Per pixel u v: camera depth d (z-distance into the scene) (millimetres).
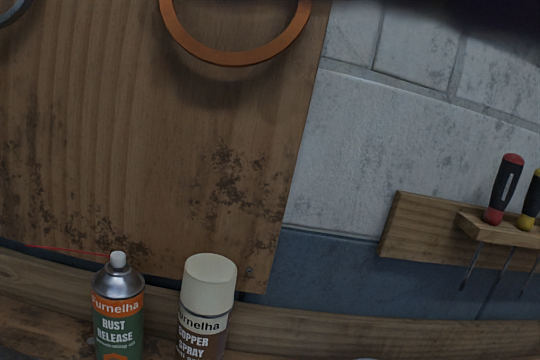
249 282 459
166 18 324
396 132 427
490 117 427
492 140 437
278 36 364
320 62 398
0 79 356
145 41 358
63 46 351
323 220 459
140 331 377
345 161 435
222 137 397
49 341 405
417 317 526
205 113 387
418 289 507
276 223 433
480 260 473
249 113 390
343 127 422
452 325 510
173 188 413
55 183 403
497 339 529
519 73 408
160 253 440
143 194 413
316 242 469
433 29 387
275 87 382
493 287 522
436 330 506
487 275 510
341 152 432
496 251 470
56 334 422
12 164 391
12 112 370
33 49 349
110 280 341
